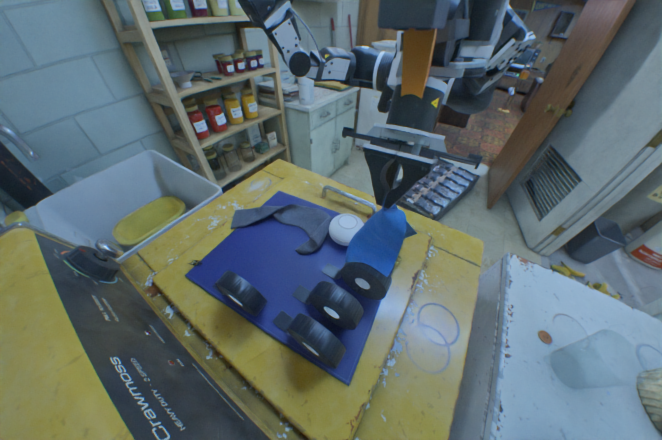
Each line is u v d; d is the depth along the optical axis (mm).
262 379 281
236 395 278
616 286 1359
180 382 231
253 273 391
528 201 1712
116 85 889
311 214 496
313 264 407
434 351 321
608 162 1059
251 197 574
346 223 423
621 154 986
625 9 800
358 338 317
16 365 146
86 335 193
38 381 141
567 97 1163
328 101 1514
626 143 964
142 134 1069
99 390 153
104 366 177
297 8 1512
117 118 948
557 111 1237
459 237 485
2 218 627
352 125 2040
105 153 967
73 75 750
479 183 2214
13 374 141
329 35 1933
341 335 319
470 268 426
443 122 3400
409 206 1783
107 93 874
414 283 386
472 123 3461
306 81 1293
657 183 1334
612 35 888
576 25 1317
